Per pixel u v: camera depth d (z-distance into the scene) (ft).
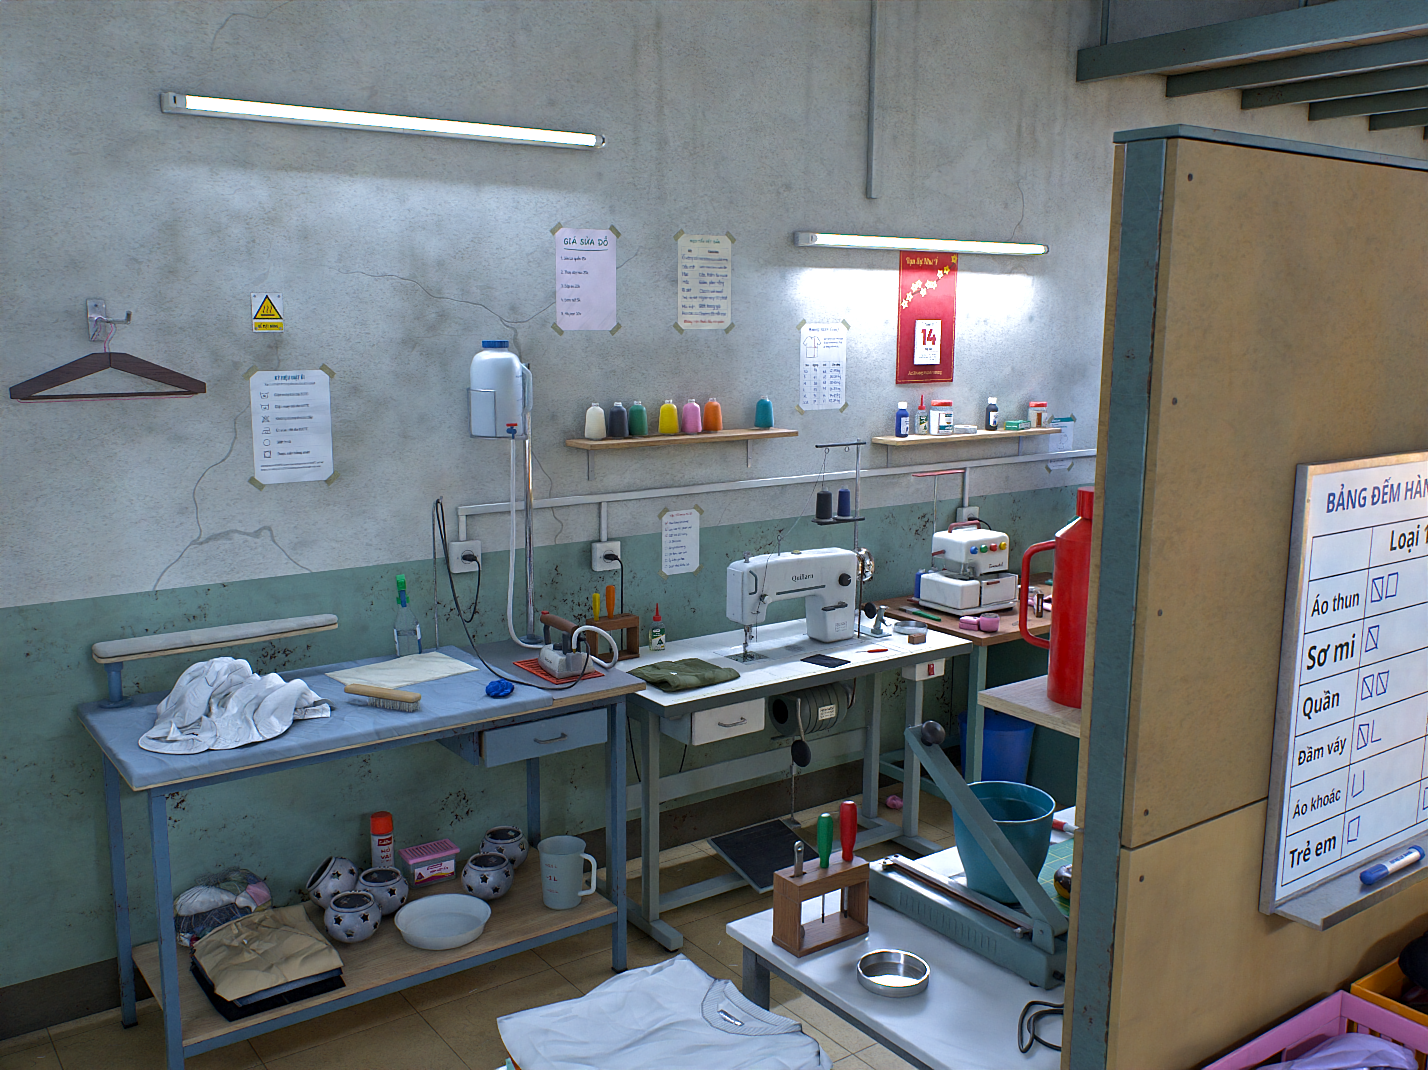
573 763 13.508
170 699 9.928
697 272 13.536
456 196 11.850
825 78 14.163
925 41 14.943
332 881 11.310
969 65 15.409
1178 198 4.396
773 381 14.345
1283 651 5.196
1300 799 5.398
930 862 7.928
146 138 10.253
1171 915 5.017
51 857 10.610
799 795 15.491
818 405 14.781
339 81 11.078
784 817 15.340
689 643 13.546
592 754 13.634
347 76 11.112
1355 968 6.011
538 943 11.162
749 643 13.564
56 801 10.570
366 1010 11.080
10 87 9.658
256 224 10.844
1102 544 4.756
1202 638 4.867
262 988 9.792
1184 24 17.671
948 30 15.130
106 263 10.213
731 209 13.677
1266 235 4.734
